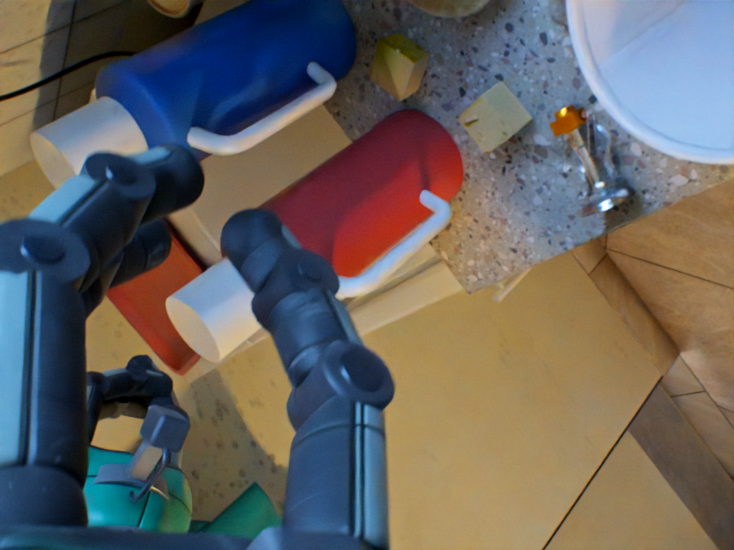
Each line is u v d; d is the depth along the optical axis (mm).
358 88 797
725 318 1749
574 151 649
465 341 1595
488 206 769
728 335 1772
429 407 1505
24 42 899
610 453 1759
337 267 651
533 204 725
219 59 650
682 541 1886
